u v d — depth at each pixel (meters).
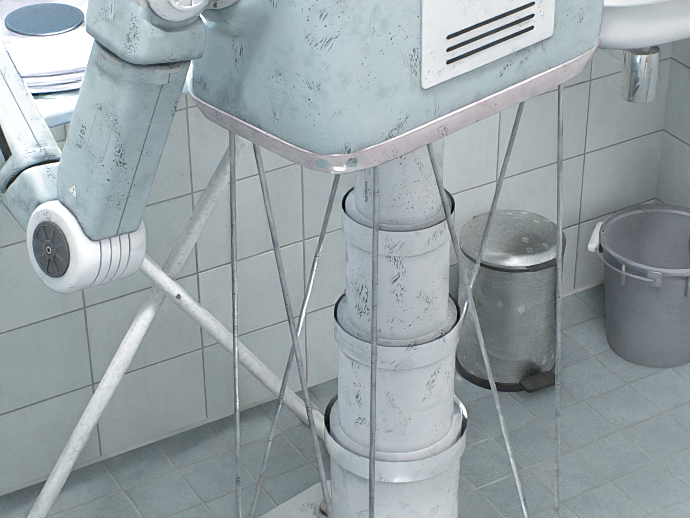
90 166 1.534
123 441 2.730
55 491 2.365
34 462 2.651
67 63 1.915
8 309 2.488
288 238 2.715
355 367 1.849
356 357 1.834
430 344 1.815
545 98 2.876
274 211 2.673
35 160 1.633
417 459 1.886
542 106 2.881
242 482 2.666
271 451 2.735
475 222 2.829
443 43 1.540
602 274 3.174
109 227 1.572
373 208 1.598
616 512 2.593
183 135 2.510
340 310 1.870
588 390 2.877
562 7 1.651
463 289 2.829
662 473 2.676
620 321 2.914
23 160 1.628
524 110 2.863
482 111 1.626
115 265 1.601
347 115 1.501
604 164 3.034
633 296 2.856
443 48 1.543
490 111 1.637
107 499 2.631
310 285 1.966
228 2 1.489
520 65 1.639
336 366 2.910
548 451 2.729
